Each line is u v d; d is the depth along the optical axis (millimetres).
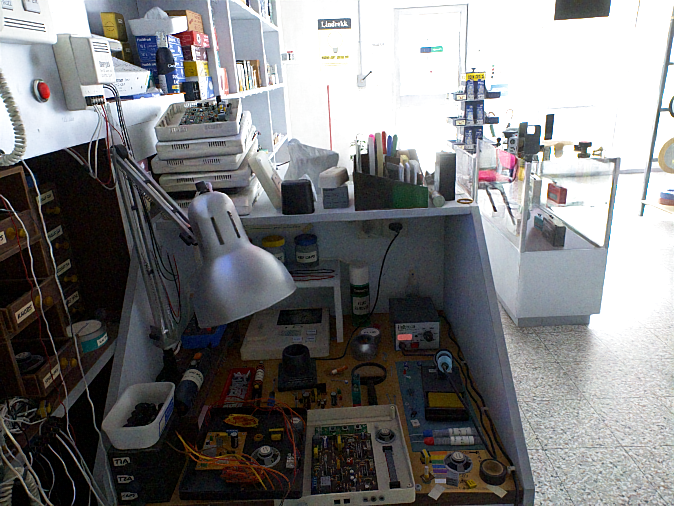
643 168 6456
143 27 1443
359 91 6655
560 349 2681
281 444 908
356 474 859
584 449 1997
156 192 891
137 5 1735
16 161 605
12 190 768
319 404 1054
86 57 786
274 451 877
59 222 955
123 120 960
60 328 846
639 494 1789
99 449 840
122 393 873
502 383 915
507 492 833
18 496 1019
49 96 747
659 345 2677
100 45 815
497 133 6847
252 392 1090
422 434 960
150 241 1055
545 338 2793
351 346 1219
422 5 6326
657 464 1914
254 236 1372
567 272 2789
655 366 2501
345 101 6697
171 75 1445
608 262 3774
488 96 4368
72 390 783
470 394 1064
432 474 859
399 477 863
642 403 2243
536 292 2829
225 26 2061
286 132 4028
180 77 1554
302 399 1062
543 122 6240
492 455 872
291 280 844
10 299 779
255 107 3065
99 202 968
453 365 1172
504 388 904
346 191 1108
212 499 789
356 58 6522
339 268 1312
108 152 856
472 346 1125
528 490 832
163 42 1425
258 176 1096
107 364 1086
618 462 1929
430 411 985
